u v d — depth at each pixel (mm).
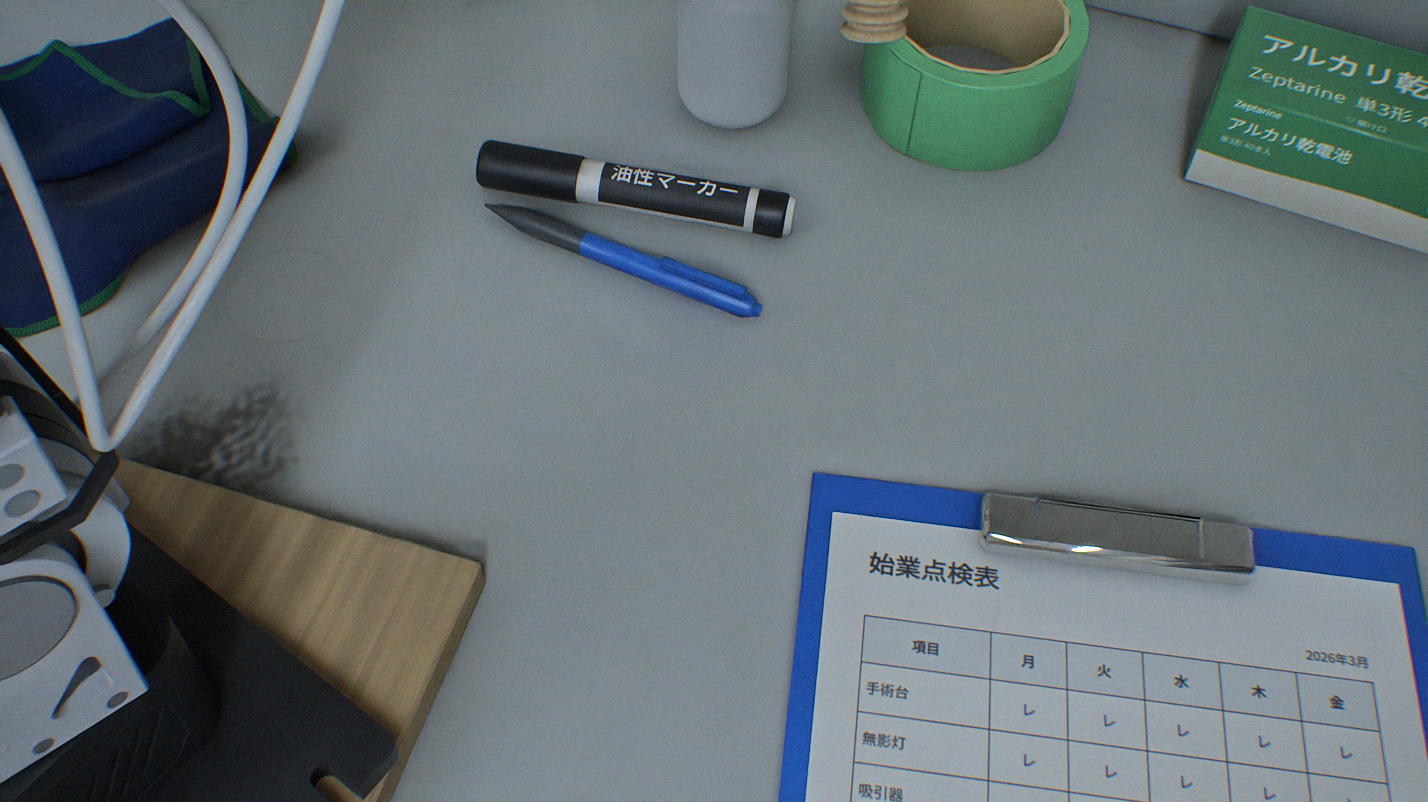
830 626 511
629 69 686
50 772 397
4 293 594
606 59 689
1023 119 627
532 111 668
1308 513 546
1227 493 551
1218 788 479
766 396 575
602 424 565
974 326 597
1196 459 560
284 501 542
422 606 499
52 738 393
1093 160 655
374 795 460
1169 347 592
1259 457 561
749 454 558
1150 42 703
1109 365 586
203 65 681
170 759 448
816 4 715
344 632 493
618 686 501
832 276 612
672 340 590
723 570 528
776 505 545
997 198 640
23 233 610
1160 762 484
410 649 490
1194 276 615
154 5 707
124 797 437
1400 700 498
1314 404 576
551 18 706
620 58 690
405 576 506
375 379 576
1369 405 577
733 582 525
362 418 565
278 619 496
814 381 579
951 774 480
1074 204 639
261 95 671
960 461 558
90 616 369
